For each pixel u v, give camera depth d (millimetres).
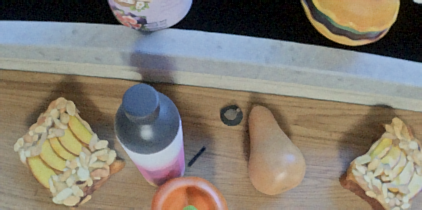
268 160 365
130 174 413
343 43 336
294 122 450
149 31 354
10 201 389
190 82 462
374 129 451
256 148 389
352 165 396
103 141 389
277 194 411
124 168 416
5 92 449
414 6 395
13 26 353
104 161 379
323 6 309
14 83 455
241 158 428
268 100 461
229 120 440
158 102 225
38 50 352
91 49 345
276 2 378
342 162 430
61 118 393
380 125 454
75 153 379
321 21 323
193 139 435
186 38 353
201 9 369
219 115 449
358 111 461
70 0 369
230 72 365
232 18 366
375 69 350
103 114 443
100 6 366
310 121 452
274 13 372
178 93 459
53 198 395
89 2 368
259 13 370
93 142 385
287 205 406
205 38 354
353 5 289
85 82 460
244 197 408
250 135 415
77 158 378
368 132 449
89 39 348
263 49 351
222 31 358
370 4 285
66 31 351
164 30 356
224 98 459
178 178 329
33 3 367
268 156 367
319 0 310
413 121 459
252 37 357
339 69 347
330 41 361
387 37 369
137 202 400
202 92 462
